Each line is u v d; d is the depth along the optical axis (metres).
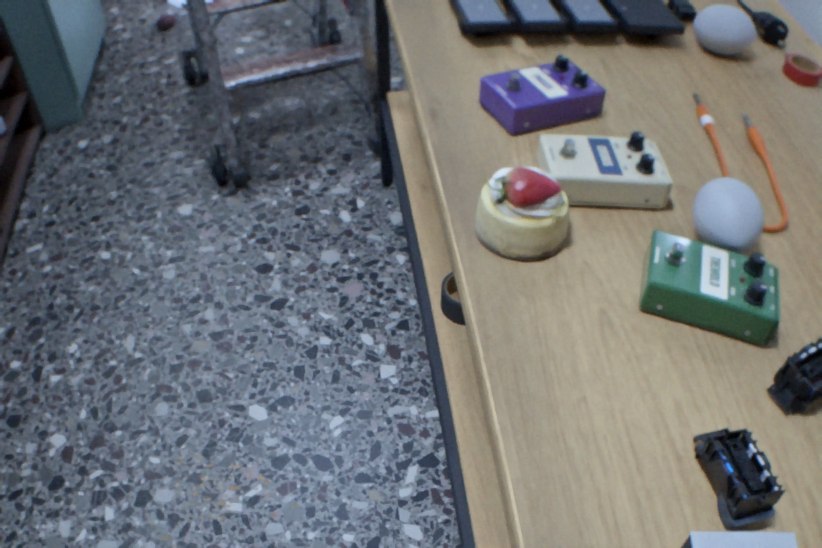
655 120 0.687
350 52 1.701
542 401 0.536
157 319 1.700
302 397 1.587
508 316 0.570
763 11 0.820
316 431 1.551
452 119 0.685
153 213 1.867
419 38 0.760
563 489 0.506
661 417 0.528
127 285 1.754
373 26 2.270
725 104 0.706
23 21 1.731
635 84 0.717
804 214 0.627
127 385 1.621
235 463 1.525
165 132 2.032
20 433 1.581
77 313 1.724
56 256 1.819
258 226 1.821
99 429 1.575
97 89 2.181
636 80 0.721
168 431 1.564
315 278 1.733
